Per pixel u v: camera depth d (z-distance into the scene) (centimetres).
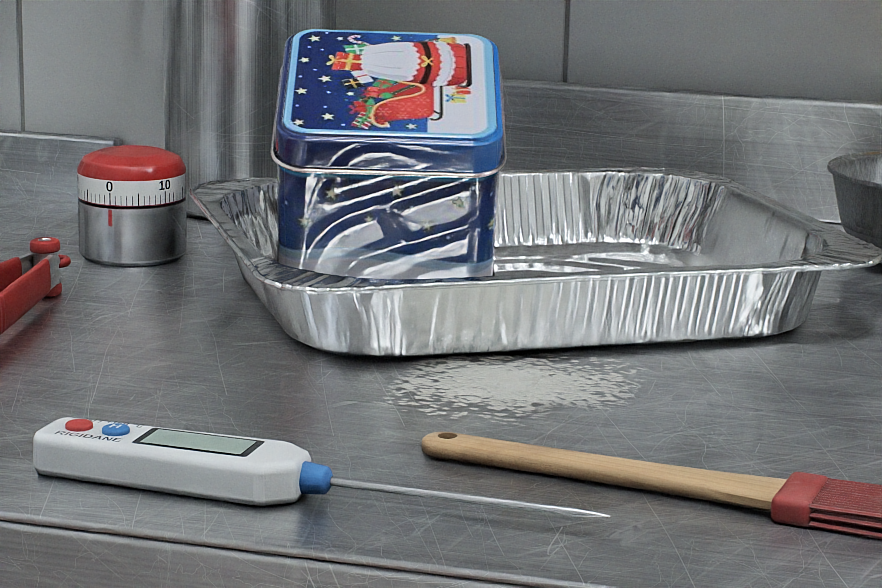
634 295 96.6
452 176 101.5
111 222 111.9
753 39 129.3
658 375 94.4
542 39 132.9
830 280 113.8
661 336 98.4
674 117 130.0
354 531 73.6
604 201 120.2
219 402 88.5
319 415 87.1
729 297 98.1
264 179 114.8
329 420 86.4
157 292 107.4
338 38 108.6
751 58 129.6
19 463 80.0
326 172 101.3
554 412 88.3
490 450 80.6
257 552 72.5
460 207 103.0
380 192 102.4
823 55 128.4
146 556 73.5
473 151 100.9
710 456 83.0
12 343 97.0
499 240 118.2
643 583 69.4
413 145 100.7
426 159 101.2
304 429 85.1
